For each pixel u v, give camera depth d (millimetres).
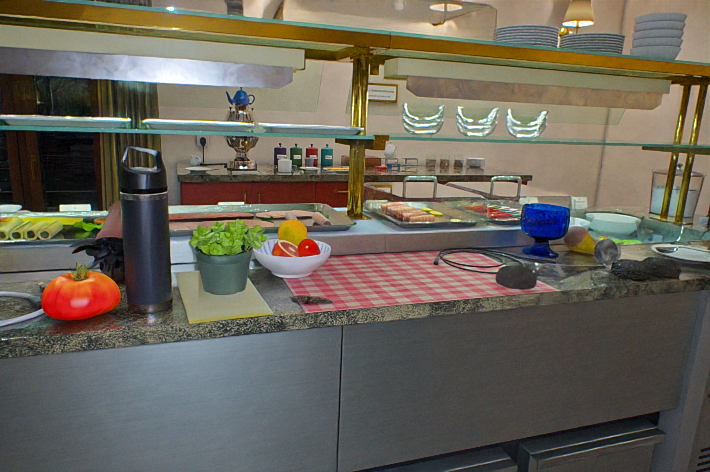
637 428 1305
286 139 3734
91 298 791
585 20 4016
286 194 3131
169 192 3556
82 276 814
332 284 1035
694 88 3855
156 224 829
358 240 1267
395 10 3777
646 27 1673
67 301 775
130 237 824
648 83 1690
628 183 4447
